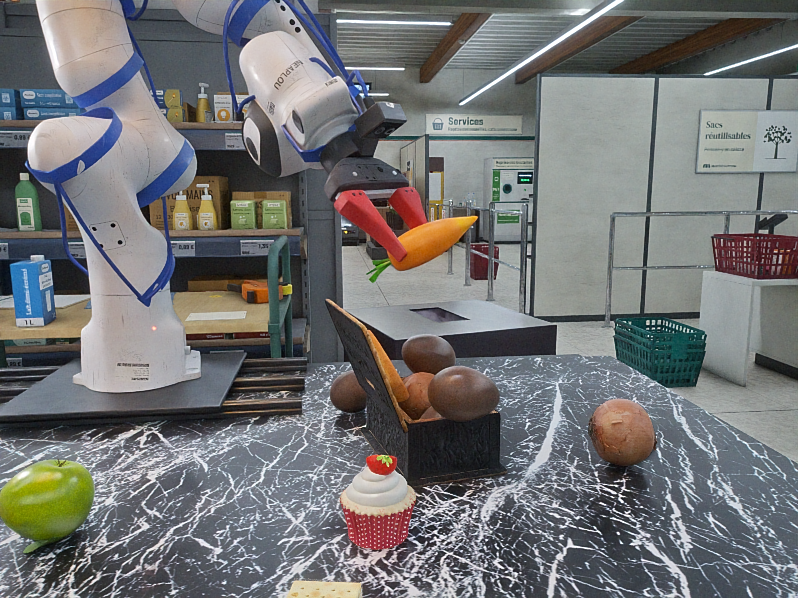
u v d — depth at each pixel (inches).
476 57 506.78
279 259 109.57
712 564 21.33
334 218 113.98
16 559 21.89
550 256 217.67
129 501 25.83
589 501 25.58
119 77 35.34
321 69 30.88
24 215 89.81
